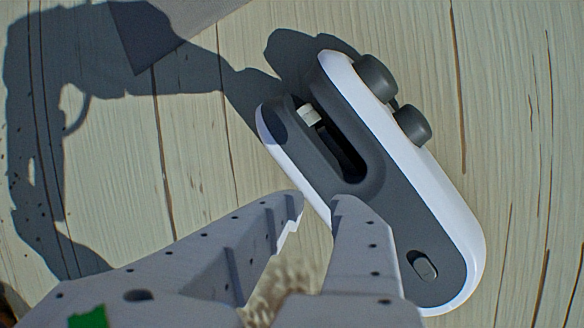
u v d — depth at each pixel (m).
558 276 0.158
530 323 0.167
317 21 0.169
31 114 0.239
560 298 0.160
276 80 0.181
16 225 0.274
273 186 0.193
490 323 0.174
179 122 0.201
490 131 0.157
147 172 0.214
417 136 0.142
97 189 0.230
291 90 0.180
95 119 0.219
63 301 0.057
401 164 0.136
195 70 0.192
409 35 0.158
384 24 0.161
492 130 0.156
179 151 0.205
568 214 0.151
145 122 0.208
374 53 0.165
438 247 0.138
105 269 0.245
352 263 0.075
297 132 0.147
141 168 0.215
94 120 0.219
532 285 0.163
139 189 0.219
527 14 0.140
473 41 0.150
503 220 0.163
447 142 0.164
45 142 0.239
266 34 0.177
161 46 0.194
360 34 0.165
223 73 0.188
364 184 0.144
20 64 0.234
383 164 0.138
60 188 0.243
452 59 0.155
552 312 0.162
